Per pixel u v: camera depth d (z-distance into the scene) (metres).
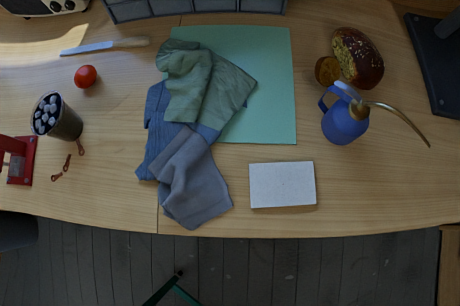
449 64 0.521
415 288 1.289
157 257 1.326
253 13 0.556
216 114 0.493
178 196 0.446
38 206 0.476
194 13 0.553
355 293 1.297
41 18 0.568
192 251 1.335
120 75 0.528
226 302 1.291
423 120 0.520
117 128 0.507
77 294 1.265
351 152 0.504
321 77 0.490
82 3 0.528
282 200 0.476
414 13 0.584
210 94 0.500
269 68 0.527
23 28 0.562
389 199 0.489
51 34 0.557
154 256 1.326
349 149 0.505
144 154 0.499
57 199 0.481
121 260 1.317
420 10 0.588
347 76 0.514
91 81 0.496
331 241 1.349
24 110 0.516
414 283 1.295
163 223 0.478
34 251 1.299
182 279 1.309
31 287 1.256
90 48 0.532
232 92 0.501
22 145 0.473
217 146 0.503
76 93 0.522
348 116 0.419
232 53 0.533
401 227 0.479
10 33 0.559
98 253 1.319
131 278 1.301
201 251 1.336
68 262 1.300
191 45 0.530
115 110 0.514
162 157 0.482
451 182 0.496
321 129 0.511
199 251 1.336
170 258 1.327
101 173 0.492
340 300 1.291
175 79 0.511
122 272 1.305
